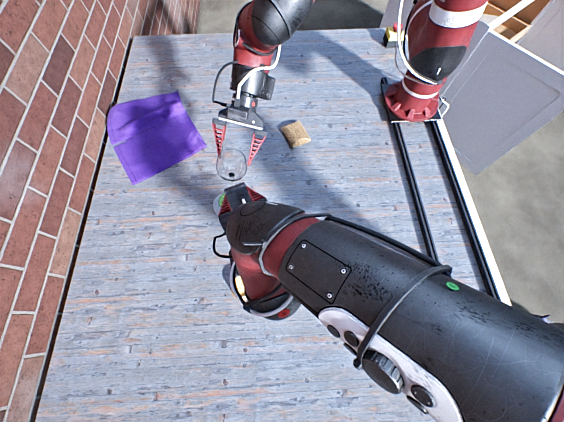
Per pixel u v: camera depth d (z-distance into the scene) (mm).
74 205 913
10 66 711
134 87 1103
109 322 747
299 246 233
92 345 724
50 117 832
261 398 677
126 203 893
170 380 692
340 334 201
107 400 675
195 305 765
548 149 2057
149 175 930
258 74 567
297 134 971
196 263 813
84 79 993
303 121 1033
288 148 983
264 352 718
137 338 731
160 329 740
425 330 161
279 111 1053
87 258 819
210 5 2769
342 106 1064
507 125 1490
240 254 302
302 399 676
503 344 144
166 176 935
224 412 665
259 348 722
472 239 828
